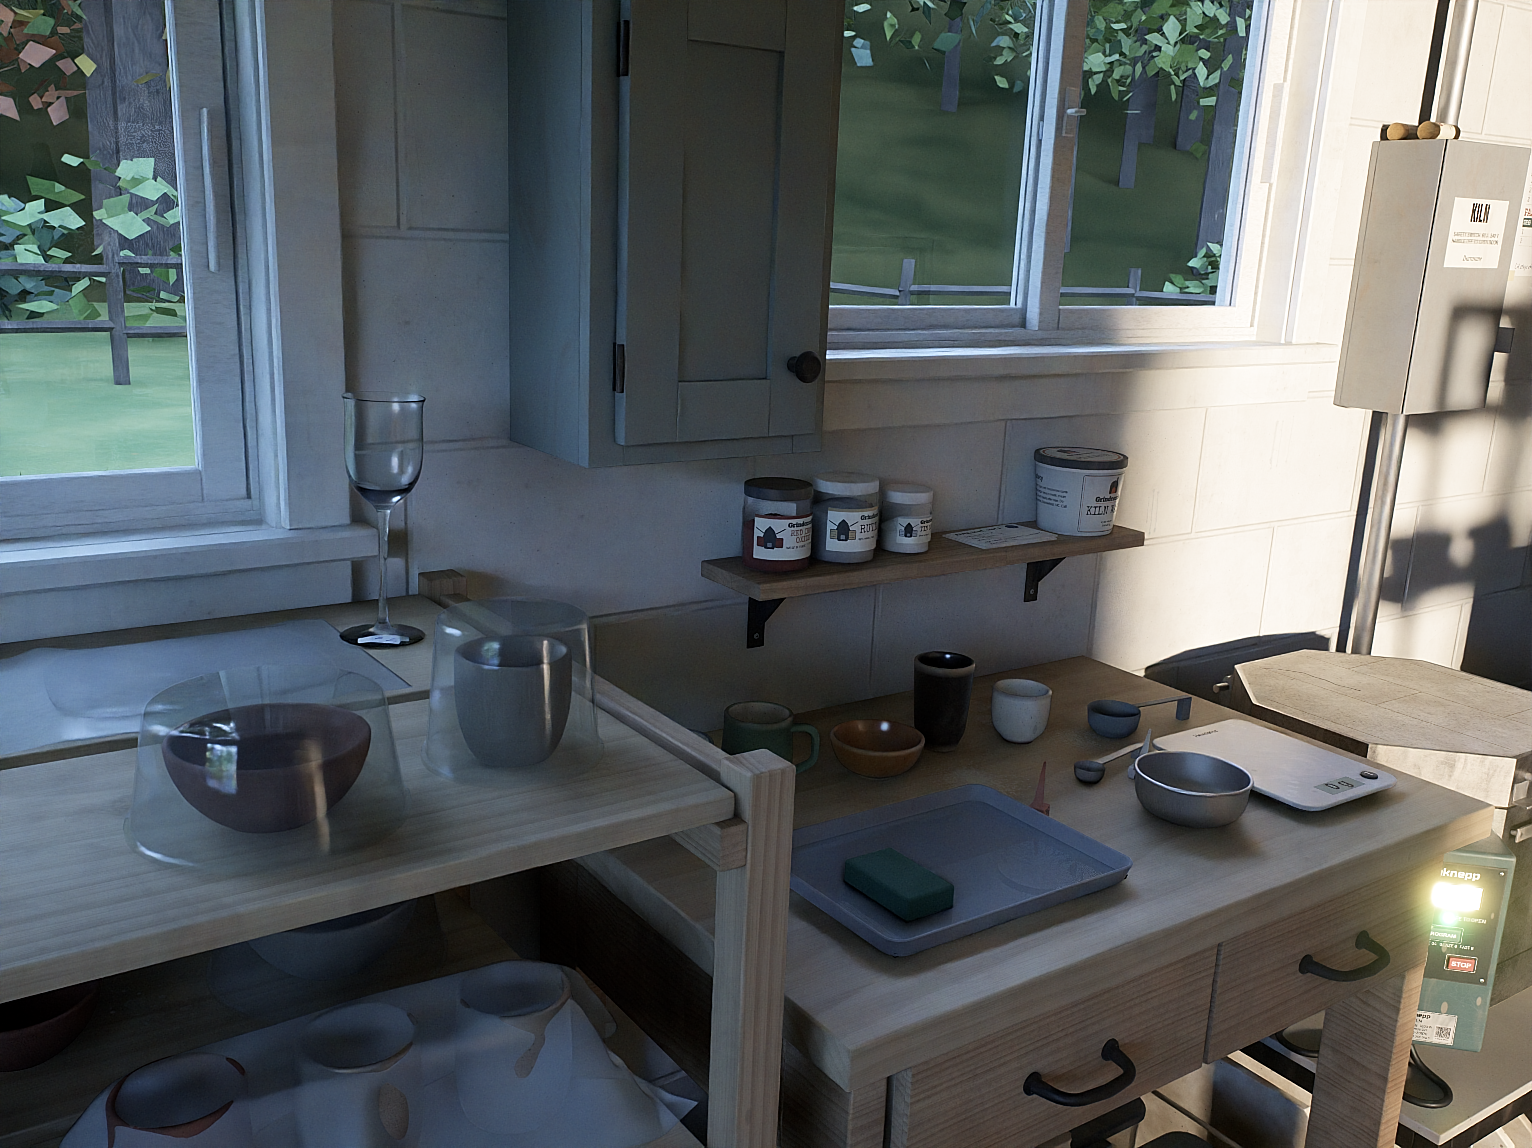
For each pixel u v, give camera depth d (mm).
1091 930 1210
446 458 1374
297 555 1266
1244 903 1282
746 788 914
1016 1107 1169
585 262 1233
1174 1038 1283
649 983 1336
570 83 1219
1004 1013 1115
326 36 1204
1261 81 2024
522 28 1283
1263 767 1553
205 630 1211
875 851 1279
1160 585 2068
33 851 796
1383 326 2128
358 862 799
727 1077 976
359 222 1274
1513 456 2572
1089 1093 1155
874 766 1479
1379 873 1413
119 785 889
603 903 1400
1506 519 2612
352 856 806
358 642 1183
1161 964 1227
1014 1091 1162
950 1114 1120
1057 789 1511
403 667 1136
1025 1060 1161
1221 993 1312
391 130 1271
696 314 1287
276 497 1287
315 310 1251
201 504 1294
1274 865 1352
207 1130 859
